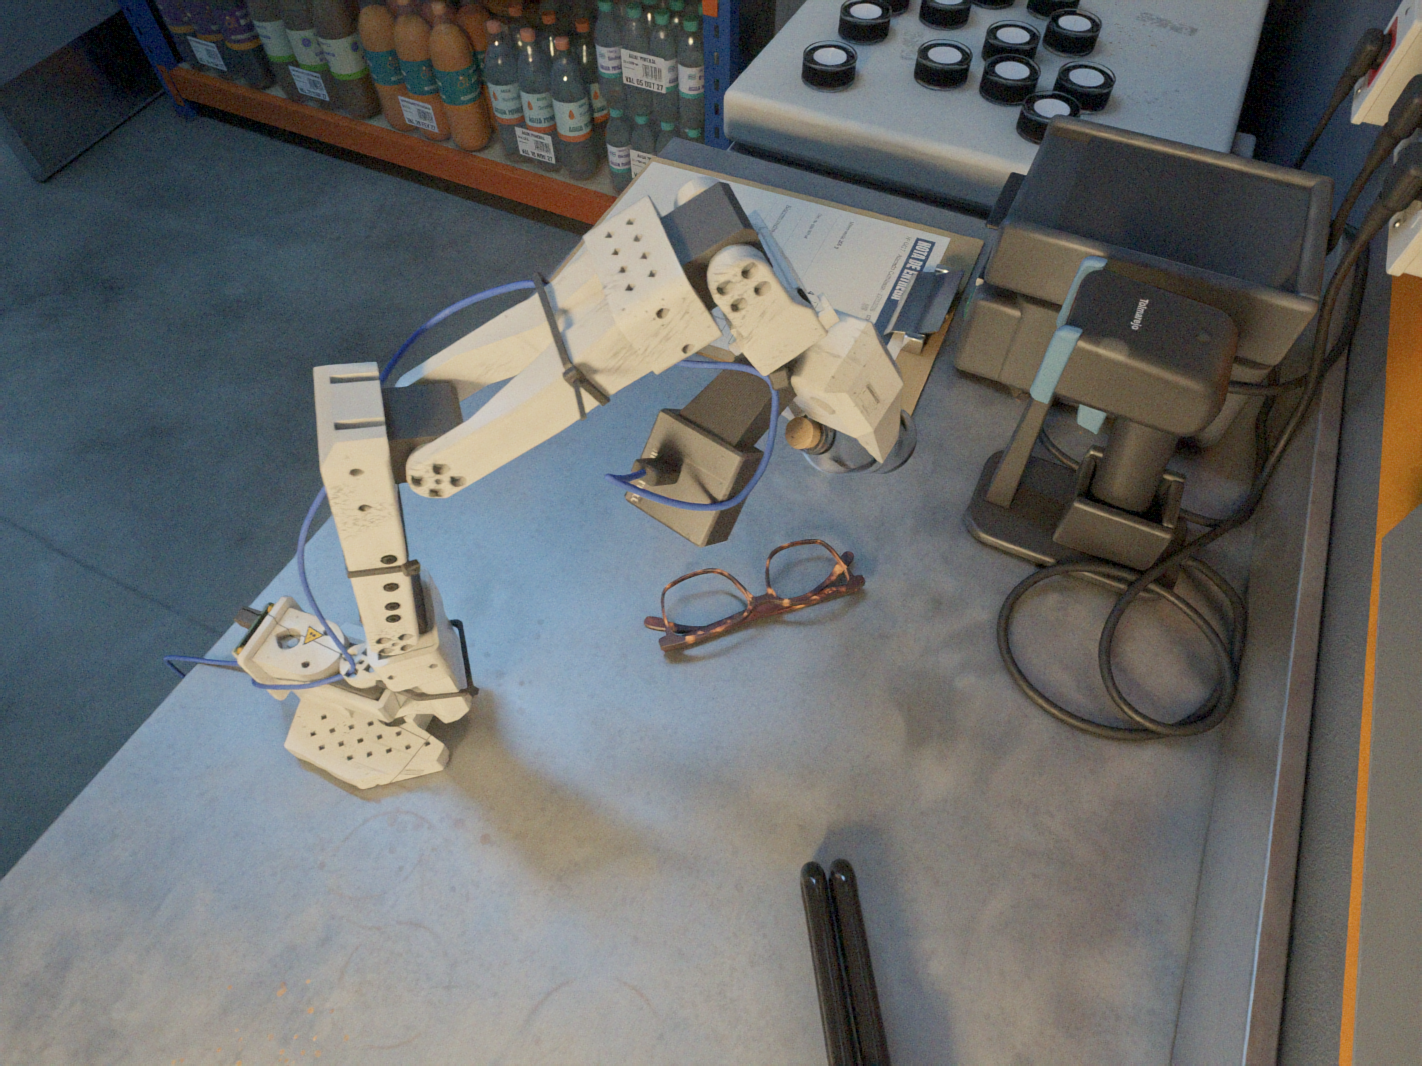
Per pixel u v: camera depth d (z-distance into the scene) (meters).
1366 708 0.406
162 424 1.853
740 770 0.499
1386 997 0.277
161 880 0.466
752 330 0.312
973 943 0.446
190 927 0.452
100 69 2.405
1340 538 0.503
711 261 0.295
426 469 0.318
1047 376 0.465
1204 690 0.525
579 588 0.569
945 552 0.583
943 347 0.695
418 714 0.498
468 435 0.313
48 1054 0.420
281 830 0.480
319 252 2.179
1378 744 0.336
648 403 0.662
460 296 2.082
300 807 0.488
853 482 0.618
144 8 2.300
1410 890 0.285
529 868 0.468
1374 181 0.697
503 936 0.449
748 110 1.014
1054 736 0.509
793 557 0.582
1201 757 0.502
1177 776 0.495
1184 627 0.550
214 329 2.021
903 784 0.493
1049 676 0.531
